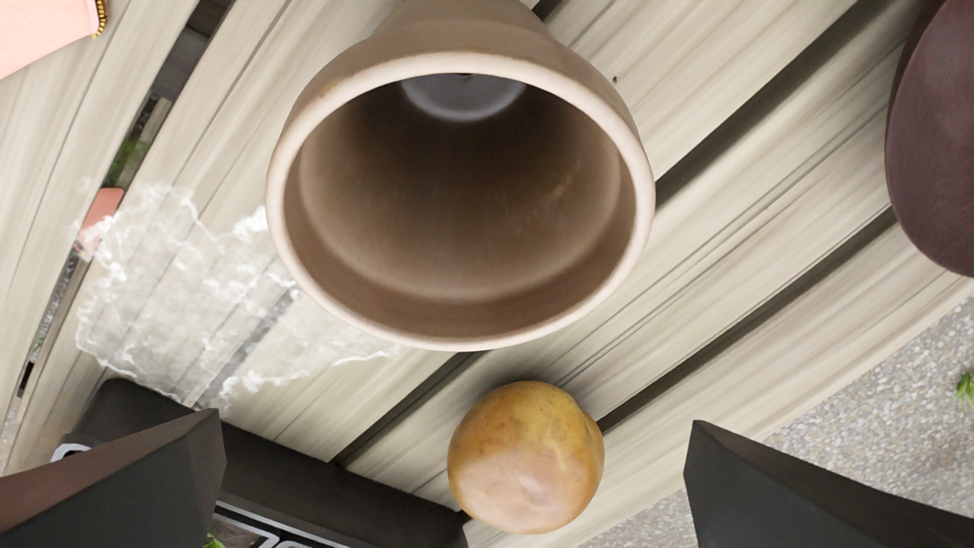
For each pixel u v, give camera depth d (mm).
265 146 351
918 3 286
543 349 440
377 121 309
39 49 304
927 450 1931
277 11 305
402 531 515
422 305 292
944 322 1577
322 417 489
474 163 323
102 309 428
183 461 105
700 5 299
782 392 464
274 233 250
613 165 257
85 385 478
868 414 1805
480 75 318
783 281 401
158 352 452
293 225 257
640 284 405
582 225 279
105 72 323
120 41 312
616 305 415
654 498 548
